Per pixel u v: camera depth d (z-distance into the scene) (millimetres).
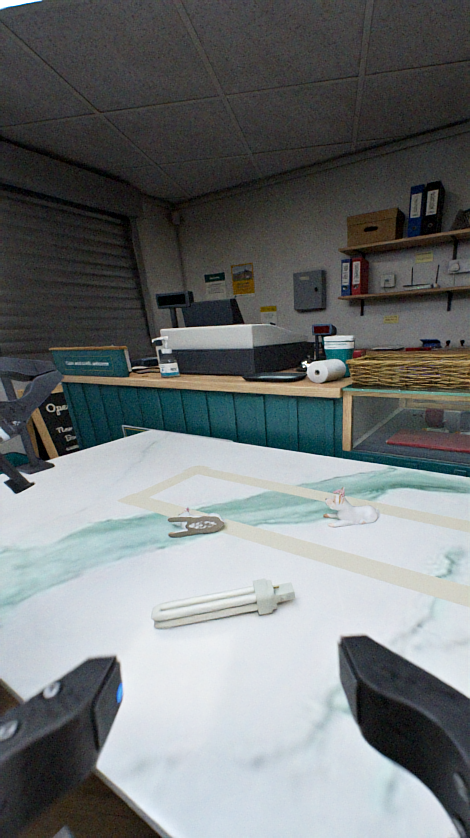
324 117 1884
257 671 341
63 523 629
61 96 1641
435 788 85
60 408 2119
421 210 2068
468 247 2176
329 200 2461
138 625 401
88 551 544
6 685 344
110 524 620
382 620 394
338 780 257
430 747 85
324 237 2559
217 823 237
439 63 1533
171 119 1850
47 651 373
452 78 1627
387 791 250
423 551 511
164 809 245
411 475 769
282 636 379
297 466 846
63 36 1313
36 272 2235
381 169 2255
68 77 1524
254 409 1058
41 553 544
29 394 293
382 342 2613
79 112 1765
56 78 1522
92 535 588
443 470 847
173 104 1727
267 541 550
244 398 1062
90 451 1021
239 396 1069
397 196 2262
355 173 2331
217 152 2209
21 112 1742
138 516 643
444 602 416
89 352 1348
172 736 289
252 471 827
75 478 829
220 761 271
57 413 2104
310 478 775
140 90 1620
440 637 370
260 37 1352
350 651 110
